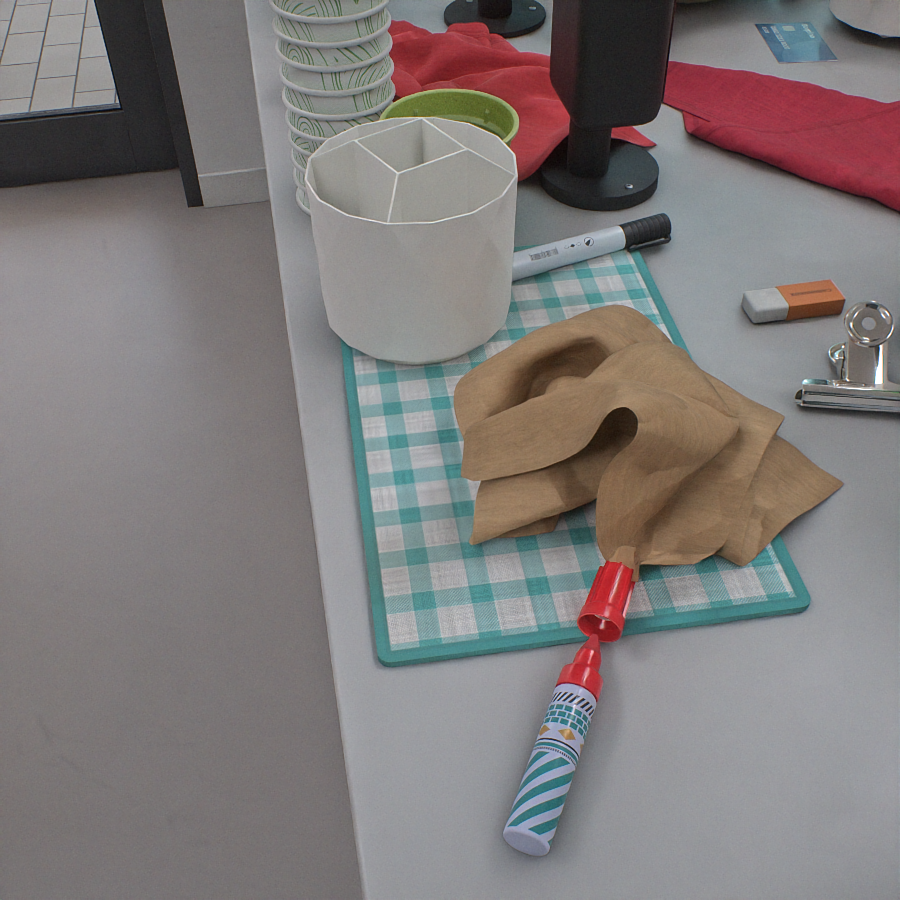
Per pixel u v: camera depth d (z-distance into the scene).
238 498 1.593
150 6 1.908
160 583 1.478
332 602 0.524
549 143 0.844
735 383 0.638
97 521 1.564
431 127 0.618
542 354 0.581
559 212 0.780
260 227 2.135
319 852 1.194
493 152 0.642
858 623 0.509
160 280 2.007
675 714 0.475
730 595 0.518
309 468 0.592
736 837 0.433
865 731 0.467
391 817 0.442
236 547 1.523
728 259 0.732
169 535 1.542
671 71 0.930
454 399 0.586
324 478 0.586
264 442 1.680
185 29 1.947
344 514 0.566
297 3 0.670
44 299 1.969
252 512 1.572
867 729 0.468
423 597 0.520
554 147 0.798
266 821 1.222
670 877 0.422
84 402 1.757
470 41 0.929
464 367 0.647
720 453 0.563
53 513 1.577
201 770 1.270
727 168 0.821
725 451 0.562
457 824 0.440
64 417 1.731
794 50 0.971
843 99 0.880
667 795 0.447
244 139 2.115
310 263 0.738
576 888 0.420
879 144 0.835
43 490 1.612
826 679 0.487
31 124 2.175
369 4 0.679
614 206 0.777
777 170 0.818
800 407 0.621
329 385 0.643
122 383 1.791
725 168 0.821
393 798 0.448
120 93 2.166
